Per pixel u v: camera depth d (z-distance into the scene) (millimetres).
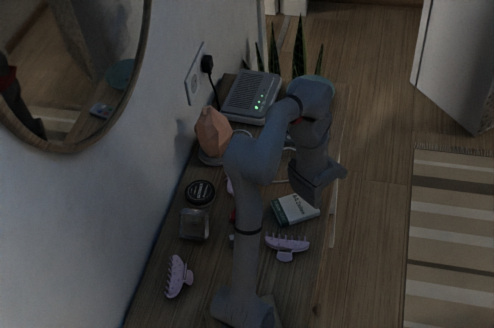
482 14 2179
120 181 1136
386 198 2359
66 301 982
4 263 796
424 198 2337
